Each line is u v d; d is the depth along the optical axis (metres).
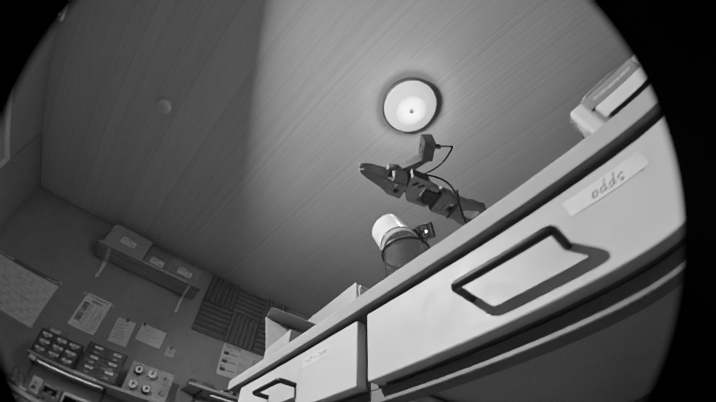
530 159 1.987
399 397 0.383
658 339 0.311
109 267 2.496
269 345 0.852
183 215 2.578
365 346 0.478
